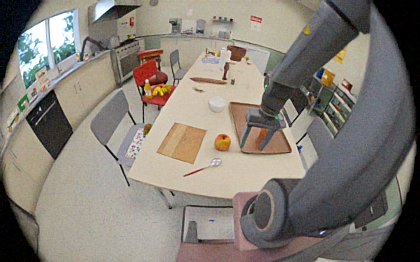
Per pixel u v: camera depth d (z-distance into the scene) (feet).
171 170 1.759
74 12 2.565
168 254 2.431
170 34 9.072
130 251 2.227
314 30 0.394
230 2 7.603
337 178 0.259
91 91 5.509
